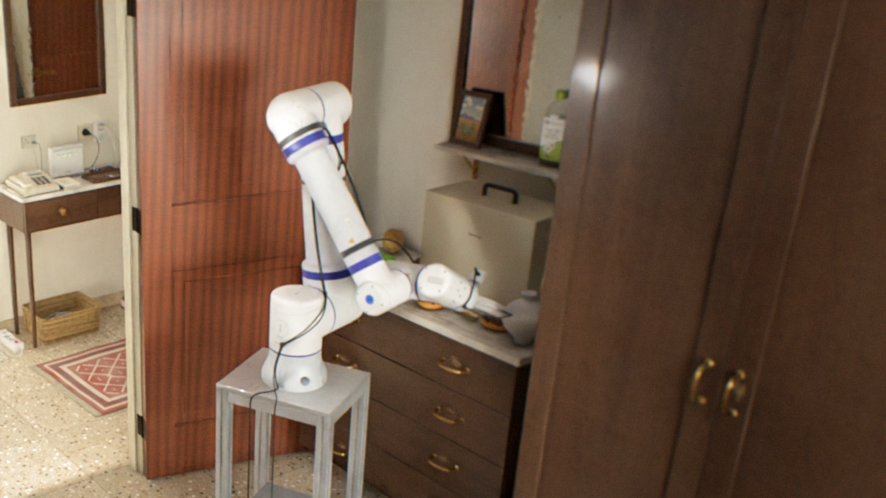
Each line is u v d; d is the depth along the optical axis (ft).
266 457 11.747
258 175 12.185
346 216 9.582
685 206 7.763
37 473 13.622
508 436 10.327
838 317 7.021
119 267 18.711
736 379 7.629
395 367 11.476
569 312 8.860
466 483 10.951
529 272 10.388
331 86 10.027
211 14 11.304
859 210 6.760
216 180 12.058
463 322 10.769
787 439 7.508
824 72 6.727
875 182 6.644
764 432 7.642
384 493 12.127
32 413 15.156
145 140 11.616
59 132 17.182
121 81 11.632
